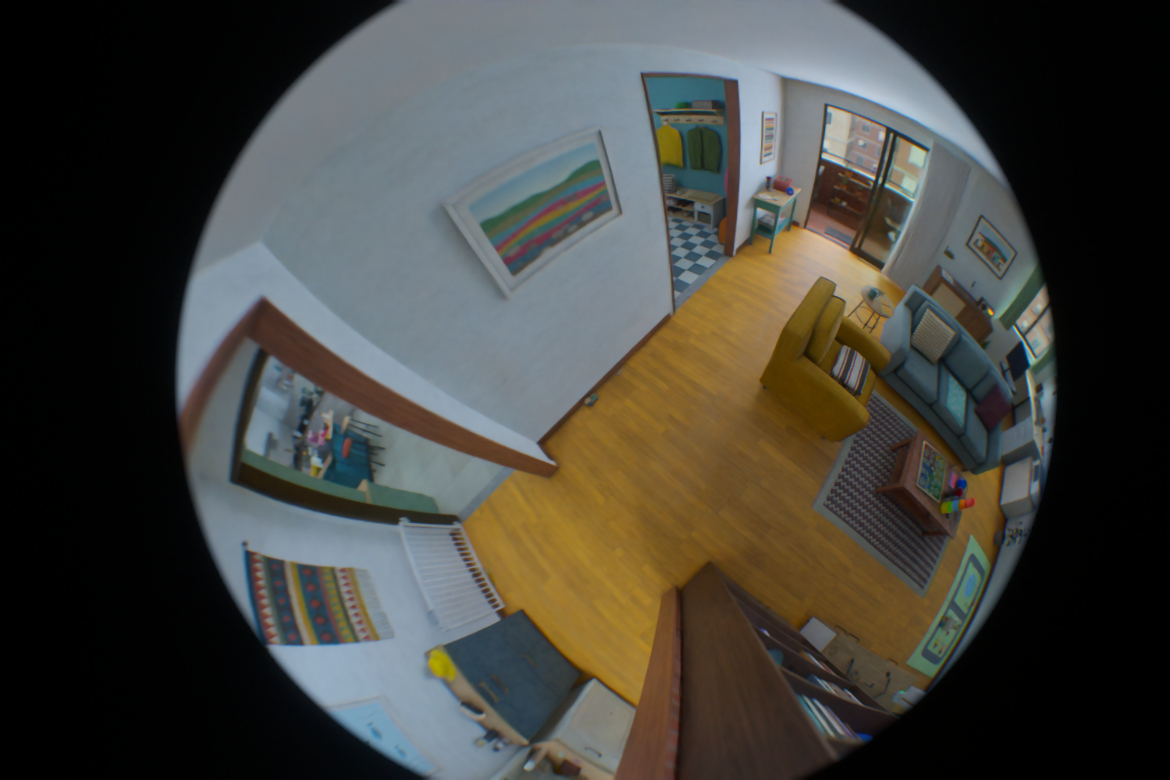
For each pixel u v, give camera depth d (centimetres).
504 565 172.0
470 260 92.2
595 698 83.2
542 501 195.3
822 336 122.4
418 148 45.9
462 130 51.9
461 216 76.5
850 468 143.3
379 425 299.0
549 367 172.6
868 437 147.8
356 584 64.3
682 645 69.3
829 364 147.4
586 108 73.6
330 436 195.2
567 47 42.1
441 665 54.8
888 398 154.0
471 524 195.9
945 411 92.5
